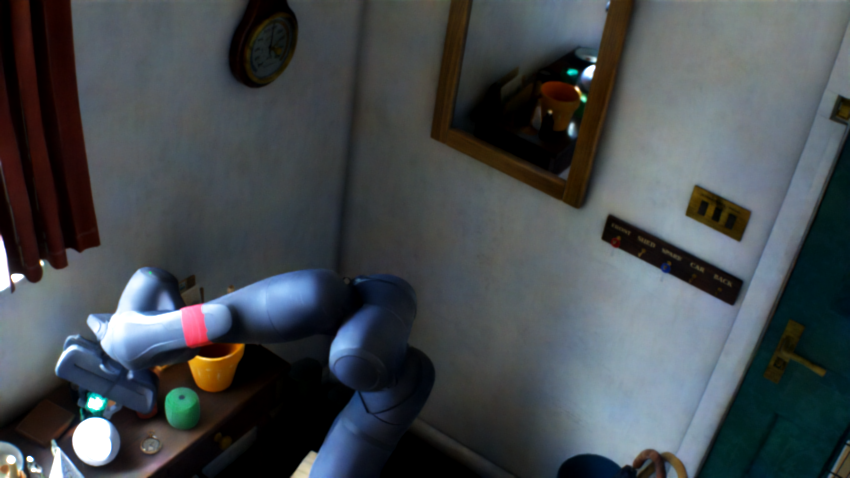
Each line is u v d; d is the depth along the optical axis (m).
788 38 1.939
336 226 2.973
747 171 2.135
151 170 2.146
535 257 2.609
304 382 2.852
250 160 2.451
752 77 2.027
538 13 2.249
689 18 2.052
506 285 2.714
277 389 3.116
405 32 2.521
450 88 2.481
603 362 2.634
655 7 2.088
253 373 2.260
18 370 2.040
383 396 1.604
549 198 2.495
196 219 2.369
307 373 2.980
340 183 2.879
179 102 2.124
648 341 2.513
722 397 2.424
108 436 1.946
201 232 2.410
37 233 1.852
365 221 2.927
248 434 3.051
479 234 2.688
